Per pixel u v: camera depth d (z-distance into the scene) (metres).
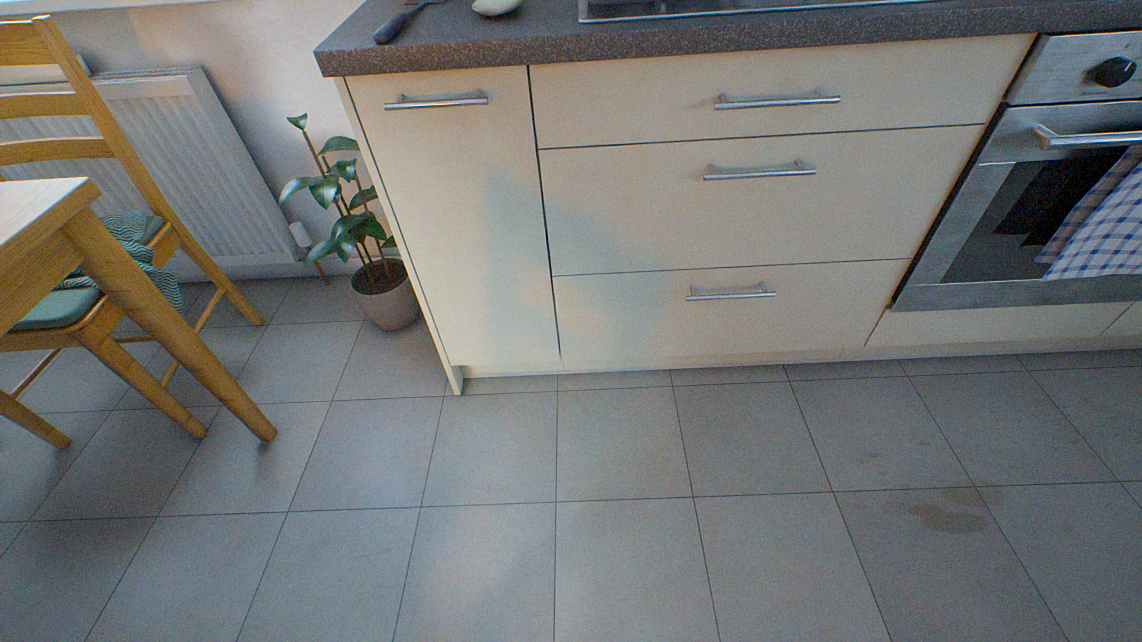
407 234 1.015
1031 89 0.802
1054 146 0.809
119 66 1.318
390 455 1.296
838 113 0.847
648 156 0.899
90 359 1.600
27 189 0.826
